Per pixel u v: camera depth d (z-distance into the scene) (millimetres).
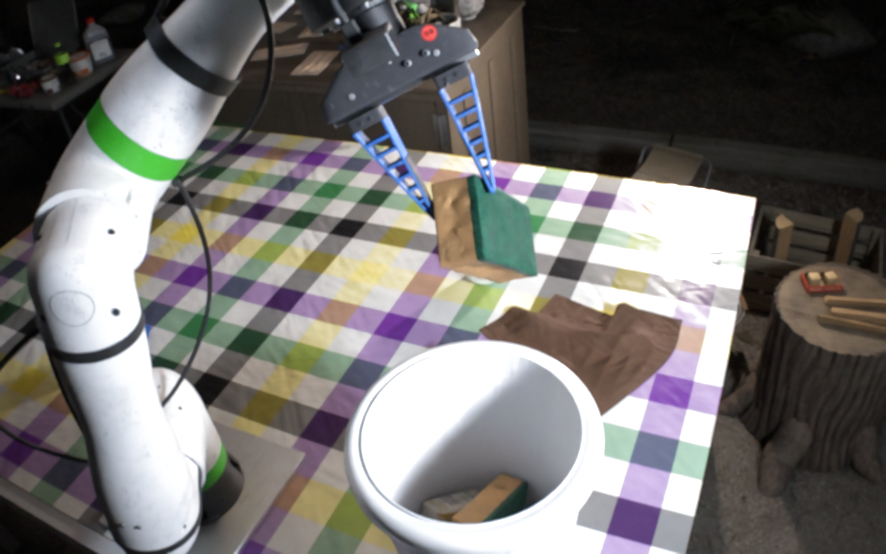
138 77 724
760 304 2499
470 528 730
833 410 1846
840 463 1952
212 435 1089
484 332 1423
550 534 741
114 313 674
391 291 1556
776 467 1942
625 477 1122
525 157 2965
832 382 1787
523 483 1030
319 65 2294
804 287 1923
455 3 2349
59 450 1278
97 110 748
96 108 751
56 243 638
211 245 1773
